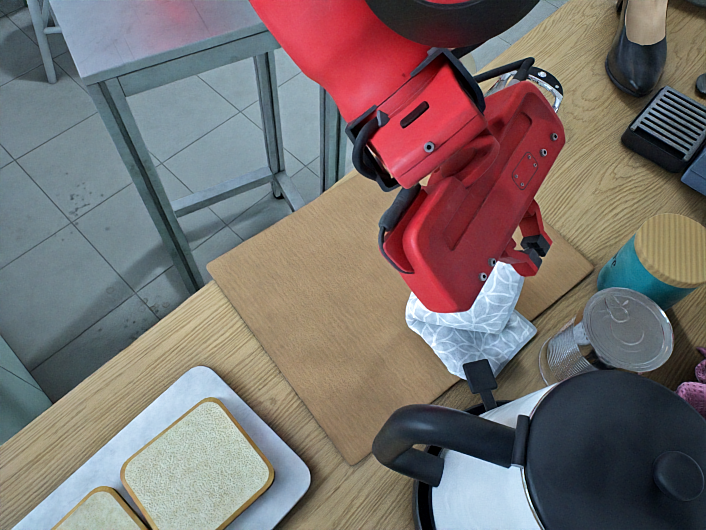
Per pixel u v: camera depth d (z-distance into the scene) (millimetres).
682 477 272
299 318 560
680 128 678
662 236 518
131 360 536
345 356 543
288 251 599
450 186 384
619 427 302
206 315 562
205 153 1801
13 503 470
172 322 557
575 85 750
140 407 514
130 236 1636
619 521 279
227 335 552
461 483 389
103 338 1479
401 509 481
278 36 353
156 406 504
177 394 511
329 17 327
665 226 524
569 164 681
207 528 447
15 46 2003
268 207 1709
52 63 1875
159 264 1595
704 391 506
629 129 680
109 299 1535
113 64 683
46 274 1563
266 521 462
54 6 730
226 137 1838
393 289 581
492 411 422
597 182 669
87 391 519
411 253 369
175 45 704
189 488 461
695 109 696
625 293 474
